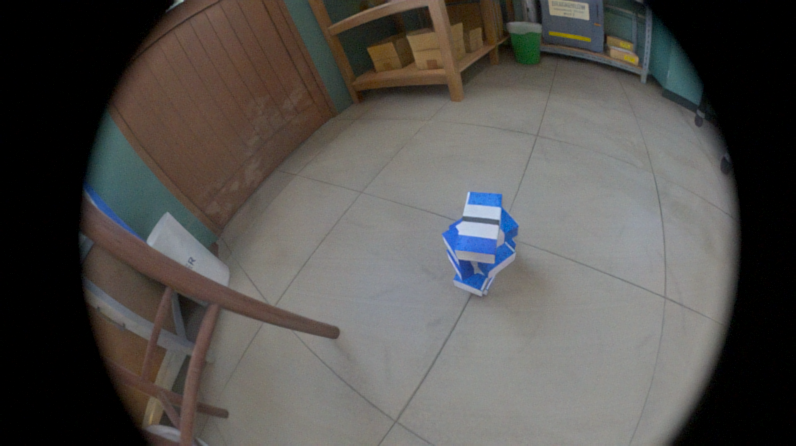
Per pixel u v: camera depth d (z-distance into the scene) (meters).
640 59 0.762
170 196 0.574
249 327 0.500
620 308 0.300
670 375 0.184
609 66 0.896
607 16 0.695
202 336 0.195
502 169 0.569
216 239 0.804
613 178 0.452
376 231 0.563
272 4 0.560
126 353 0.225
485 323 0.375
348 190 0.690
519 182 0.529
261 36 0.626
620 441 0.171
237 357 0.454
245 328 0.501
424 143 0.727
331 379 0.382
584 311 0.326
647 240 0.339
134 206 0.439
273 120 0.872
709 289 0.206
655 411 0.165
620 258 0.348
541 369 0.301
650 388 0.196
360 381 0.370
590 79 0.798
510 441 0.249
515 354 0.330
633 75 0.790
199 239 0.732
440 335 0.385
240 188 0.845
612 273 0.340
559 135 0.593
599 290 0.334
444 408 0.311
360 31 0.993
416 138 0.759
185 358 0.398
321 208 0.679
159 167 0.500
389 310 0.438
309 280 0.535
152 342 0.223
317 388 0.376
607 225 0.395
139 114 0.348
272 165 0.944
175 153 0.551
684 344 0.196
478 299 0.403
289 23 0.679
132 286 0.322
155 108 0.402
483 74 1.011
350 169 0.757
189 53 0.414
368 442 0.299
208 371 0.446
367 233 0.568
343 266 0.530
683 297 0.241
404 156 0.713
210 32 0.436
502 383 0.309
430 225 0.528
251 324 0.503
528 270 0.404
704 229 0.269
